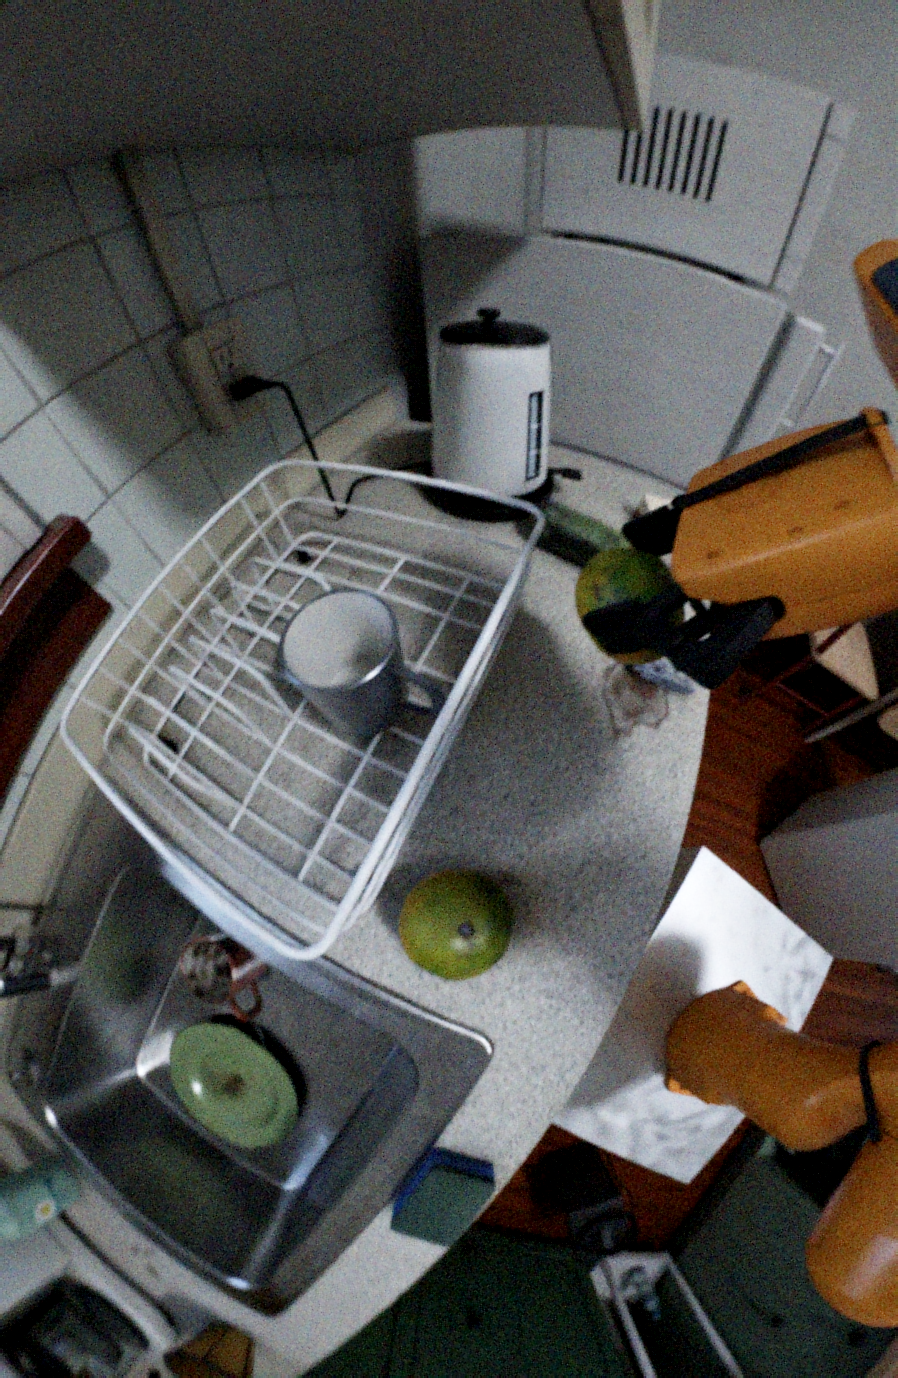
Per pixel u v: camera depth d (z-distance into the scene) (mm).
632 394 378
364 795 277
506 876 267
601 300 274
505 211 400
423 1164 160
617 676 328
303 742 321
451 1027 217
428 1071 203
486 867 271
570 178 146
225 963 375
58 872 270
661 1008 326
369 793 300
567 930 245
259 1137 258
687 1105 252
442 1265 317
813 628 93
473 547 403
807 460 76
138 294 135
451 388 292
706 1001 308
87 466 199
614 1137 250
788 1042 170
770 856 939
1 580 164
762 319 183
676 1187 471
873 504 51
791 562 81
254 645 369
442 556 400
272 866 256
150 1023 333
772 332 189
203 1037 322
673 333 267
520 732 313
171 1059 300
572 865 265
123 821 295
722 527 108
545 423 327
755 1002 260
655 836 267
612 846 268
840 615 80
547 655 341
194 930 399
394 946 250
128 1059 290
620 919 244
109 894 265
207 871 275
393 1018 223
